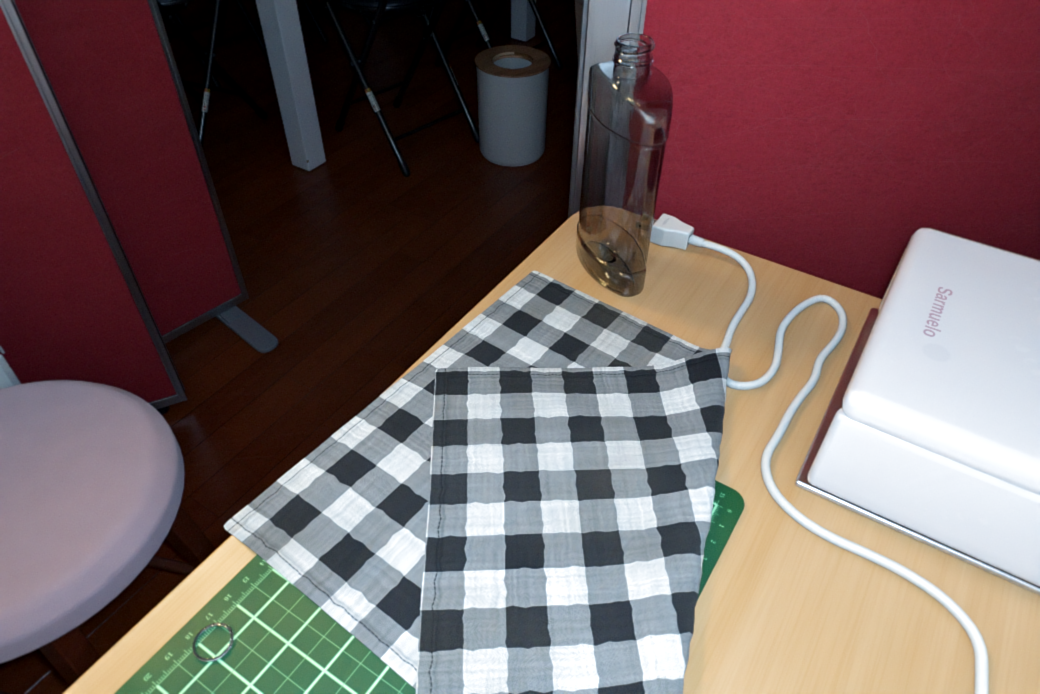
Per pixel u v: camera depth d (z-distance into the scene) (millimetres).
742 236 796
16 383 919
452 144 2196
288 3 1788
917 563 421
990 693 368
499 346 545
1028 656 382
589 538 424
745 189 755
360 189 2007
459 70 2579
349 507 438
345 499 442
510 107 1975
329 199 1969
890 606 401
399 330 1596
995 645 386
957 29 655
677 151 719
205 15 2927
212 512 1256
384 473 456
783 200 768
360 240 1836
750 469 467
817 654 382
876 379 405
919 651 383
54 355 1233
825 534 428
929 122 717
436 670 368
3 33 927
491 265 1769
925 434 385
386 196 1984
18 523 718
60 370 1256
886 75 680
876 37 655
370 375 1497
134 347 1291
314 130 2021
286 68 1866
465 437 476
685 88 675
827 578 413
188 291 1509
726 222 781
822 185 758
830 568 418
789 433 489
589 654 375
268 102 2380
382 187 2016
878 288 863
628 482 453
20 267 1118
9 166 1025
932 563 421
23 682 1048
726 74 668
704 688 368
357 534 425
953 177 764
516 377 517
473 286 1710
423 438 477
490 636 381
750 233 794
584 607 393
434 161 2122
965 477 387
